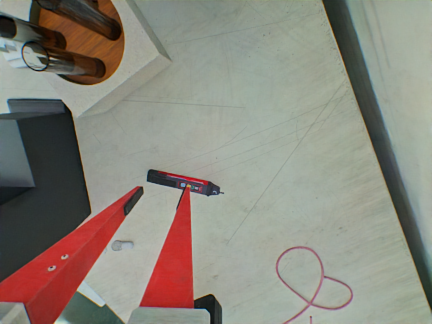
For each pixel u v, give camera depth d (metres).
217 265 0.490
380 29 0.313
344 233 0.452
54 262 0.086
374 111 0.420
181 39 0.342
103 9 0.271
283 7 0.324
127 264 0.497
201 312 0.063
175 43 0.345
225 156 0.404
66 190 0.373
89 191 0.437
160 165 0.414
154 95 0.372
